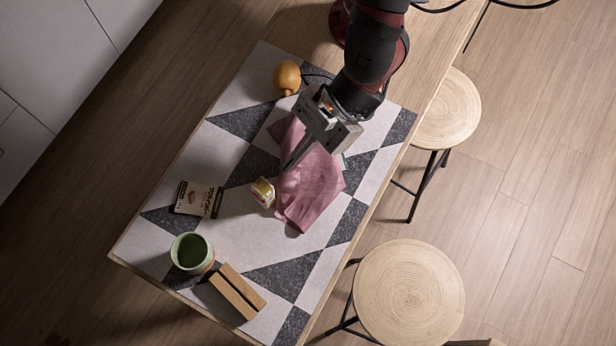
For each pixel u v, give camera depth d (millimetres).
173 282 1116
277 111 1259
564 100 2322
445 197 2168
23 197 2190
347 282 2049
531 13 2488
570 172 2201
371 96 951
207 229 1157
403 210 2151
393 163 1210
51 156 2254
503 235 2109
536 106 2313
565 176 2195
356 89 931
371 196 1180
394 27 746
